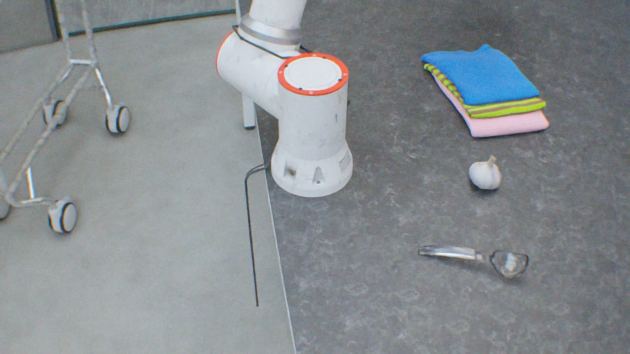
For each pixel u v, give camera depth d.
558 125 1.353
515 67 1.428
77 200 2.290
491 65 1.413
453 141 1.307
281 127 1.144
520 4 1.720
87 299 1.989
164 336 1.909
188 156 2.461
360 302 1.034
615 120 1.374
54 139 2.524
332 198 1.191
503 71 1.404
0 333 1.872
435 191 1.208
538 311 1.021
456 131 1.329
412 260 1.095
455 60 1.436
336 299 1.037
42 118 2.618
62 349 1.853
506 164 1.263
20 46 2.997
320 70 1.102
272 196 1.192
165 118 2.617
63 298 1.986
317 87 1.069
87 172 2.393
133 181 2.363
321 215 1.162
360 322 1.008
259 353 1.880
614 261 1.093
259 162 2.444
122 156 2.457
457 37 1.581
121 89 2.754
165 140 2.523
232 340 1.909
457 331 0.996
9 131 2.560
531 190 1.214
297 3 1.119
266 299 2.017
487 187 1.192
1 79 2.829
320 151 1.142
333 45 1.539
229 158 2.456
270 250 2.153
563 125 1.354
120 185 2.348
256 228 2.218
